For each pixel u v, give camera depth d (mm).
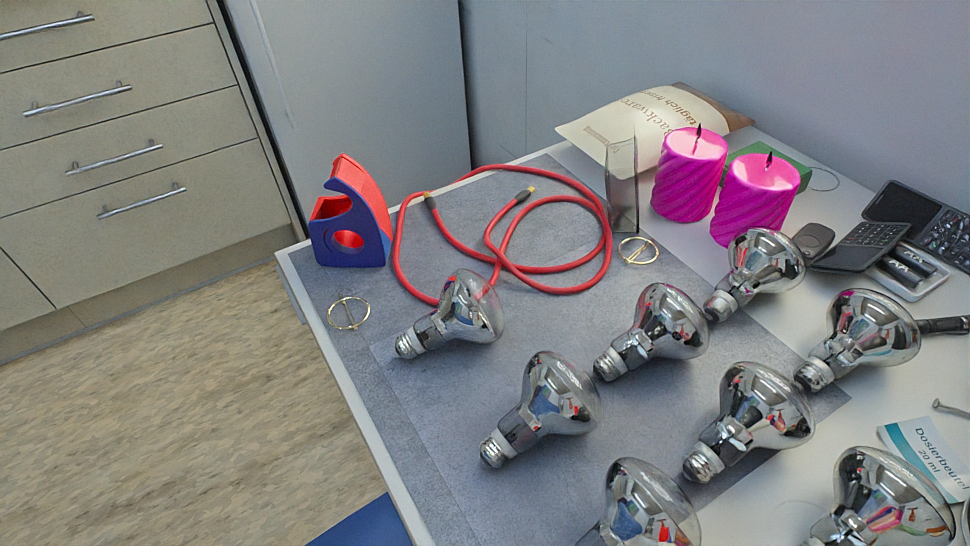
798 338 548
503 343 557
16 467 1292
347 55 1375
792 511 433
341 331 576
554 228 674
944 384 505
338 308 598
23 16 1053
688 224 672
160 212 1414
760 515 432
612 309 582
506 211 693
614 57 1058
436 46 1485
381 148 1588
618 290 600
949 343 536
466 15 1491
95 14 1107
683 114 735
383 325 579
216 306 1621
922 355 528
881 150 703
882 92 674
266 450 1296
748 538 421
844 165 752
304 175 1514
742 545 418
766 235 542
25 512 1217
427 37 1456
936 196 669
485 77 1539
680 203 654
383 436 491
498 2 1330
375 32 1377
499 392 517
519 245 656
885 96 673
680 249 642
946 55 604
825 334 550
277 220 1604
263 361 1476
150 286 1594
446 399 514
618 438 480
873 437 473
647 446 474
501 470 465
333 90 1411
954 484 441
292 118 1355
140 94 1232
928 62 621
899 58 644
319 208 608
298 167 1490
